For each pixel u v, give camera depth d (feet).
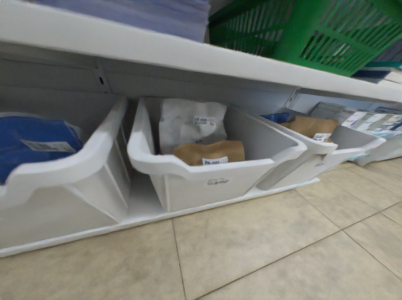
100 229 0.998
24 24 0.292
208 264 1.186
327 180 2.546
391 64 0.813
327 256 1.373
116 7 0.393
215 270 1.156
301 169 1.245
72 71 1.160
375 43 0.661
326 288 1.149
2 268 1.001
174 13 0.438
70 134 0.779
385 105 3.190
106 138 0.612
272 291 1.088
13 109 1.157
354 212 1.939
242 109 1.523
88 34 0.329
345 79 0.696
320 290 1.133
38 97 1.161
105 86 1.297
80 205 0.661
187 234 1.379
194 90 1.596
